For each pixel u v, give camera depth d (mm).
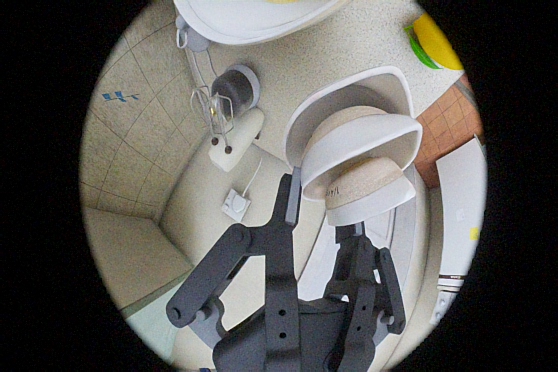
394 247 748
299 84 205
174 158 365
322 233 481
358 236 59
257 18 85
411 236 611
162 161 304
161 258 198
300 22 50
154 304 74
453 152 348
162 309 95
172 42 125
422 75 61
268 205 493
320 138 60
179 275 206
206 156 502
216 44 168
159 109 212
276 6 76
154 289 99
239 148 270
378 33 65
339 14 72
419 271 494
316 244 462
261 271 404
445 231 307
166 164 329
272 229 52
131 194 184
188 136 400
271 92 251
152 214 299
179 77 222
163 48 114
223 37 78
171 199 406
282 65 183
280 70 194
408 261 520
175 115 287
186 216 405
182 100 285
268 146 460
